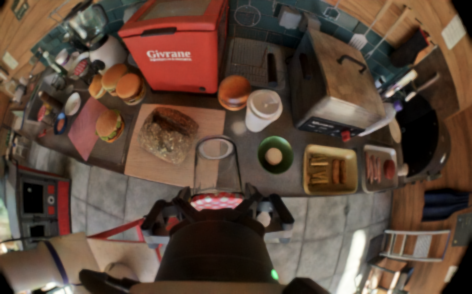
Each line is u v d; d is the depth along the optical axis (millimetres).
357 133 406
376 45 400
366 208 1271
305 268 1078
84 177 1209
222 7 270
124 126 445
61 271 117
